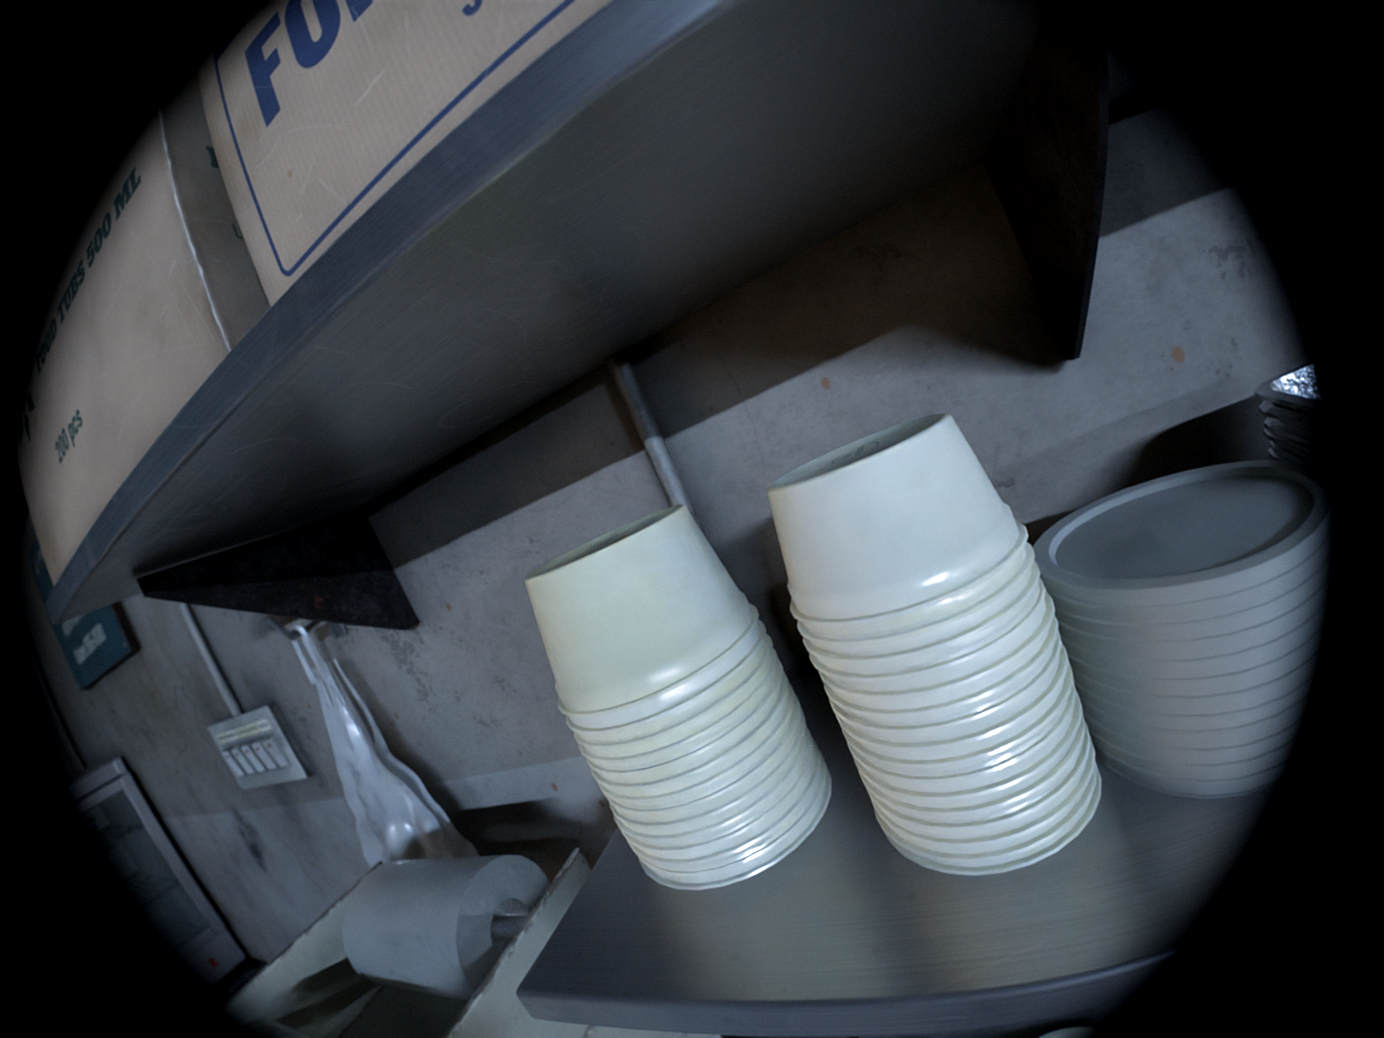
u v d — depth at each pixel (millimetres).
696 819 257
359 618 519
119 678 932
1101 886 172
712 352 406
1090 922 161
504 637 543
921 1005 166
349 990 424
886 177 281
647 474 448
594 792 555
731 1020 197
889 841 242
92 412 271
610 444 452
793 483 211
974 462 202
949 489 190
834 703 242
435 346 246
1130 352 316
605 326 336
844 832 260
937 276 344
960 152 284
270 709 710
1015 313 334
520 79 136
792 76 156
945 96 207
